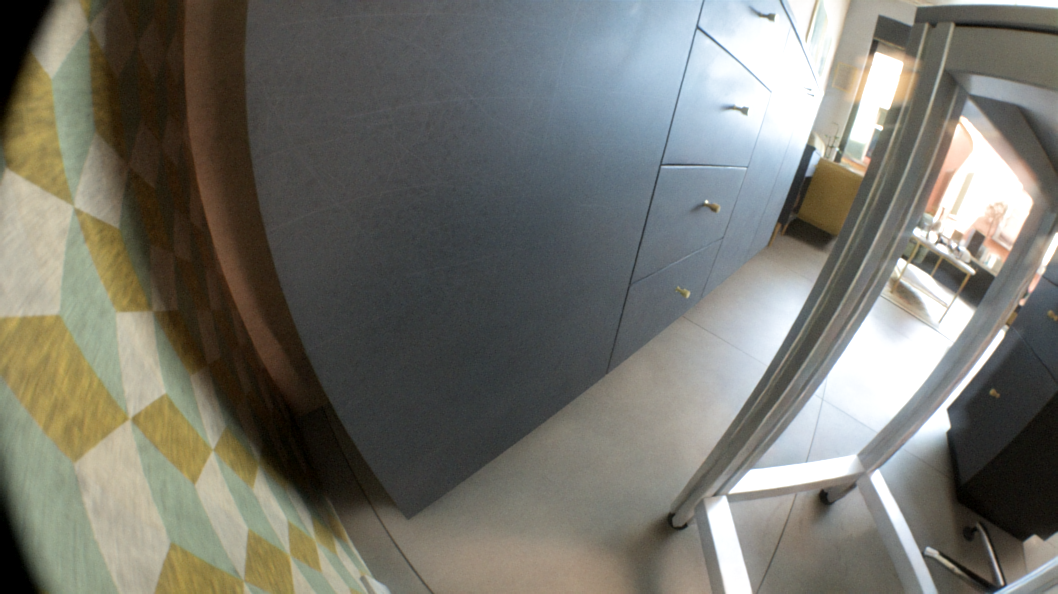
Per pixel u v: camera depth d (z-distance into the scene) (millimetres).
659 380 775
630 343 657
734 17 362
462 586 339
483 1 146
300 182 123
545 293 364
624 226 428
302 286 148
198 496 70
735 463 355
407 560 340
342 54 105
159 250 94
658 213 485
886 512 403
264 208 110
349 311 184
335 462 411
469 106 187
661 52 300
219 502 87
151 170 79
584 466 555
